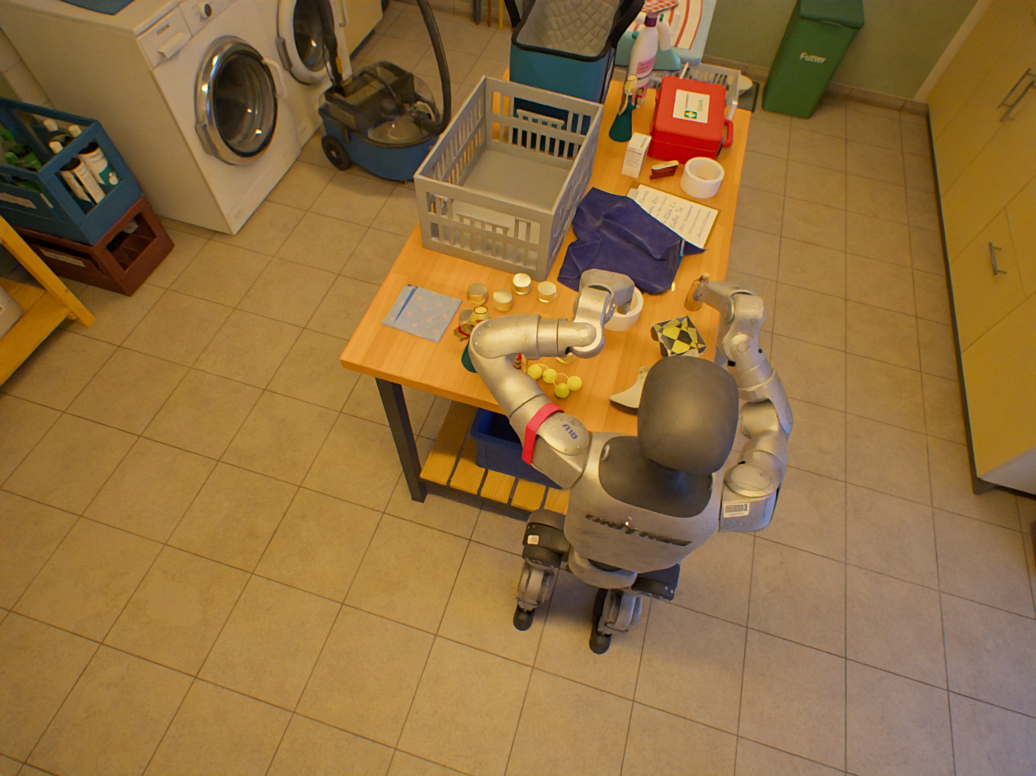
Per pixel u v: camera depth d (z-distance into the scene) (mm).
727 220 1451
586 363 1196
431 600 1753
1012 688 1723
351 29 3017
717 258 1379
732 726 1626
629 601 1393
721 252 1390
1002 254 2169
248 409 2053
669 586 1133
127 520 1823
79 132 1929
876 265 2628
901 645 1768
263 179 2545
